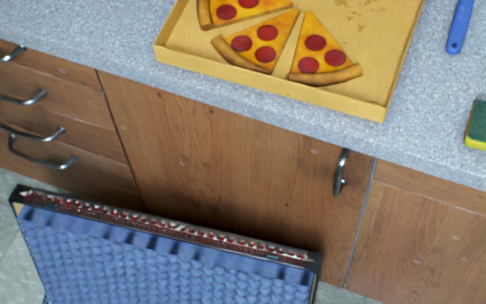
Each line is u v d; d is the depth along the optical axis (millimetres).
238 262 1388
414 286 1612
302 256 1384
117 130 1517
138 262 1447
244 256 1396
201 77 1171
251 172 1437
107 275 1515
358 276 1683
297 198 1459
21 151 1811
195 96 1187
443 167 1092
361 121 1125
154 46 1153
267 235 1679
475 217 1263
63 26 1227
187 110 1322
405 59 1177
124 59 1191
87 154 1670
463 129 1113
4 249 2025
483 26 1204
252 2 1223
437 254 1437
